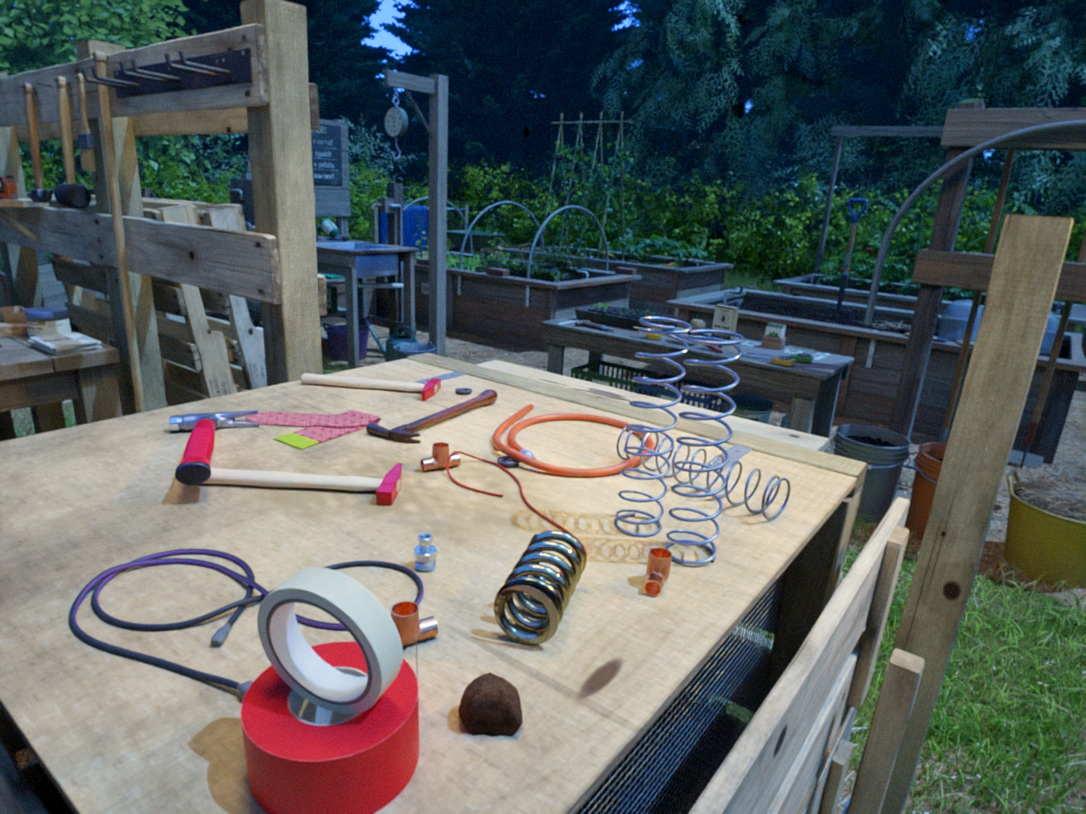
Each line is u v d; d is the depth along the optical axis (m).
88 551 0.706
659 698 0.544
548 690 0.546
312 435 1.059
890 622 2.224
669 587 0.702
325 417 1.143
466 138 15.244
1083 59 9.598
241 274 1.436
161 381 2.030
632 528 0.824
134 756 0.459
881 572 0.916
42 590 0.635
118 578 0.662
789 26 12.882
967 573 1.121
